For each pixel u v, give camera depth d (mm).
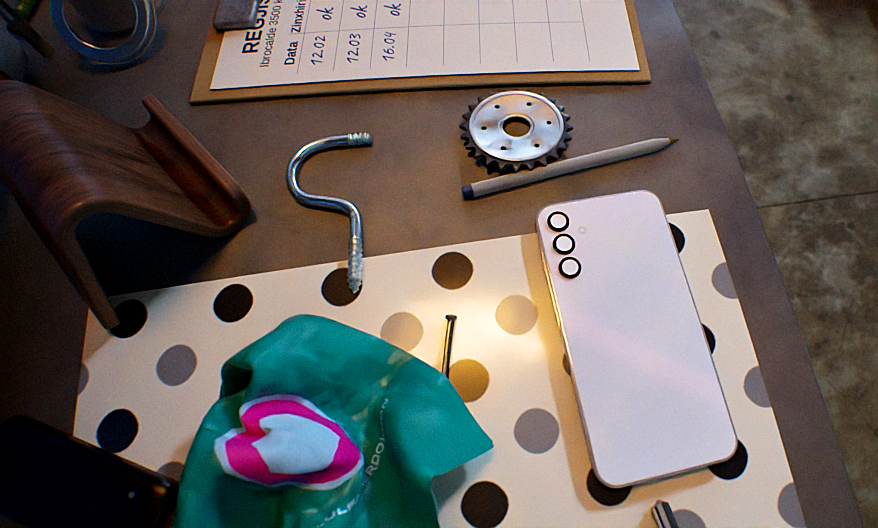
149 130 321
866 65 1559
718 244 312
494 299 294
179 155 313
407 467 219
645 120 346
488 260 302
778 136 1433
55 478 235
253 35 358
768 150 1413
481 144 322
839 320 1230
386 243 305
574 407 273
